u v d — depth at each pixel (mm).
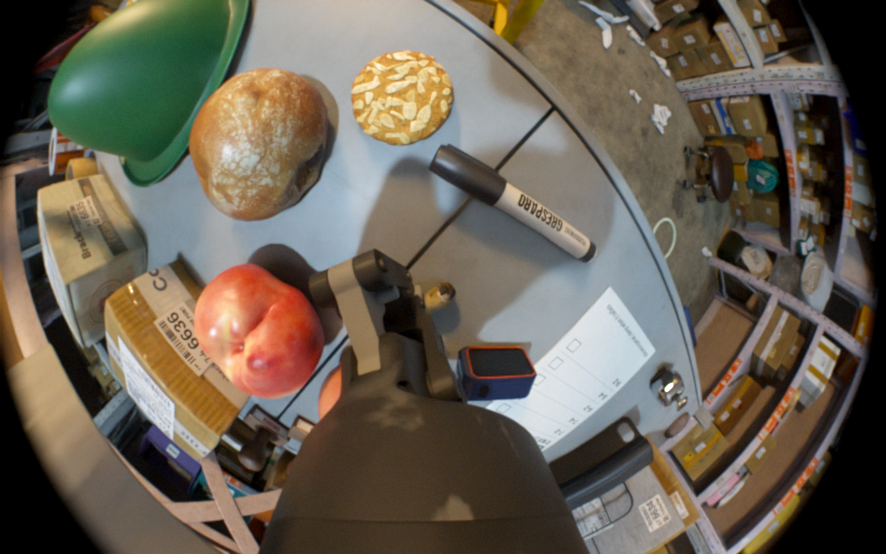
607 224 174
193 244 166
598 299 192
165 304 132
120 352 91
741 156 671
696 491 539
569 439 262
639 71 844
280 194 127
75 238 68
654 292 197
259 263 174
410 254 177
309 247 172
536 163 160
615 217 173
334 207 165
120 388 588
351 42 130
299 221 166
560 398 227
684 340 231
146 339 100
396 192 164
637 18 704
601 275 187
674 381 203
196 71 104
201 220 161
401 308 128
